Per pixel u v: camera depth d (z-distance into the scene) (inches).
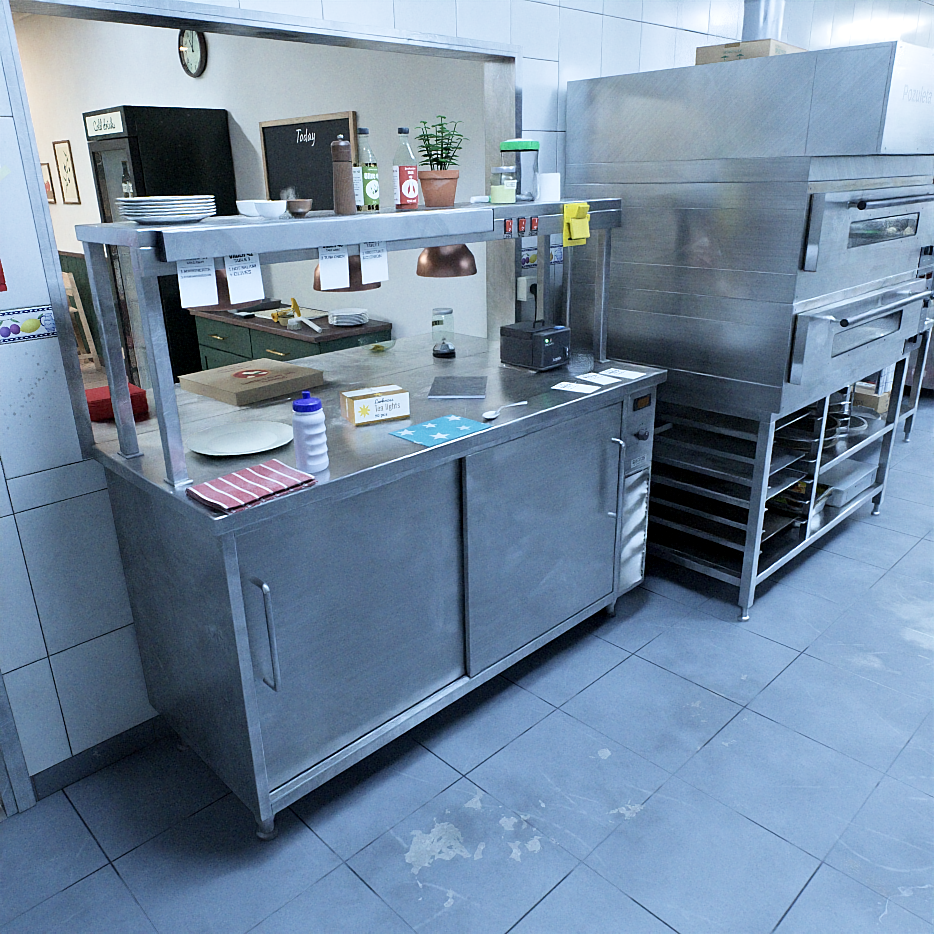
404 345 120.02
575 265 117.81
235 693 68.67
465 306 138.87
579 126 111.09
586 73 116.06
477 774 85.69
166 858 76.02
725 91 95.00
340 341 147.38
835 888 71.14
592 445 95.64
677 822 78.73
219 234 62.30
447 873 73.64
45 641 79.96
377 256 74.52
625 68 121.97
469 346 118.21
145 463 72.54
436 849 76.29
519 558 90.71
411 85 134.51
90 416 85.59
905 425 183.04
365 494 73.21
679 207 103.23
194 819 80.57
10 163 67.93
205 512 61.55
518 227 86.97
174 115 170.54
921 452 177.47
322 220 68.64
